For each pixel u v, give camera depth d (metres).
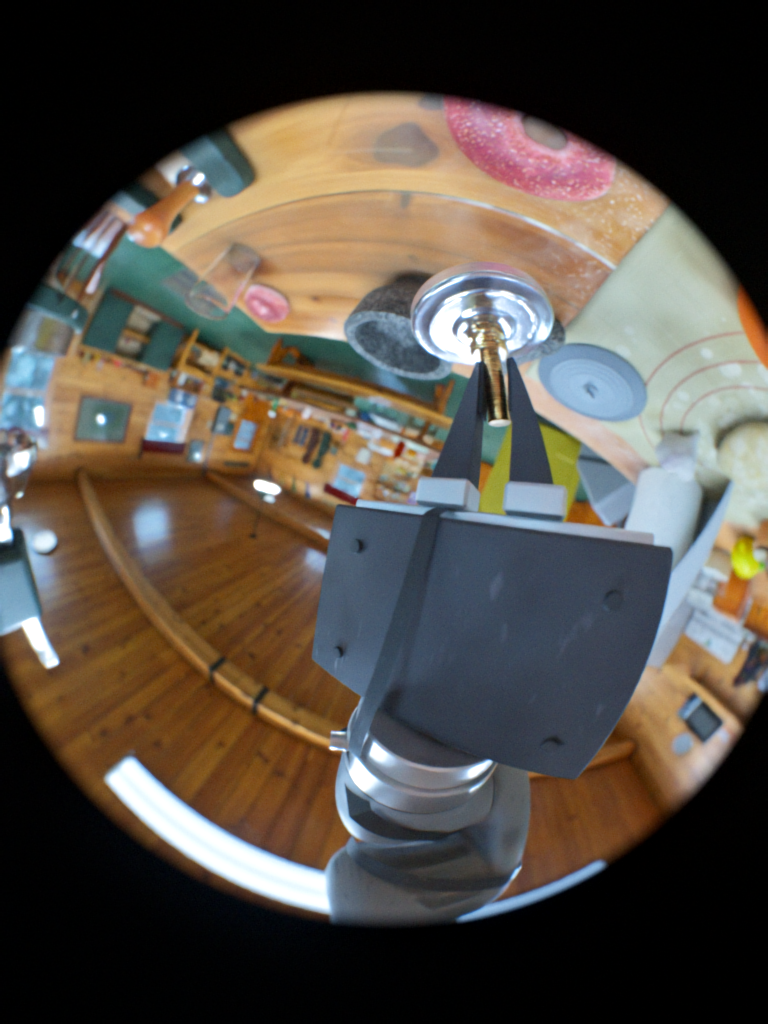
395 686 0.074
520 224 0.057
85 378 0.872
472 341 0.094
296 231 0.105
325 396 2.955
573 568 0.050
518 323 0.084
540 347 0.149
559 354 0.171
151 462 2.714
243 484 5.080
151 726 0.392
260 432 5.595
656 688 0.867
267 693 0.964
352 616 0.093
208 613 1.429
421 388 2.536
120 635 0.680
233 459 5.035
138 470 2.470
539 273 0.093
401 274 0.159
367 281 0.183
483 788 0.054
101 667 0.401
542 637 0.051
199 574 1.761
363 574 0.093
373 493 5.678
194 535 2.259
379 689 0.064
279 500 5.212
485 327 0.087
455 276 0.063
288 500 5.535
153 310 1.224
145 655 0.730
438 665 0.067
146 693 0.533
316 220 0.092
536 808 0.438
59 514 0.728
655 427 0.149
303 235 0.112
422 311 0.087
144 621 0.926
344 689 1.408
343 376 2.231
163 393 2.396
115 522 1.418
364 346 0.227
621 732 0.905
